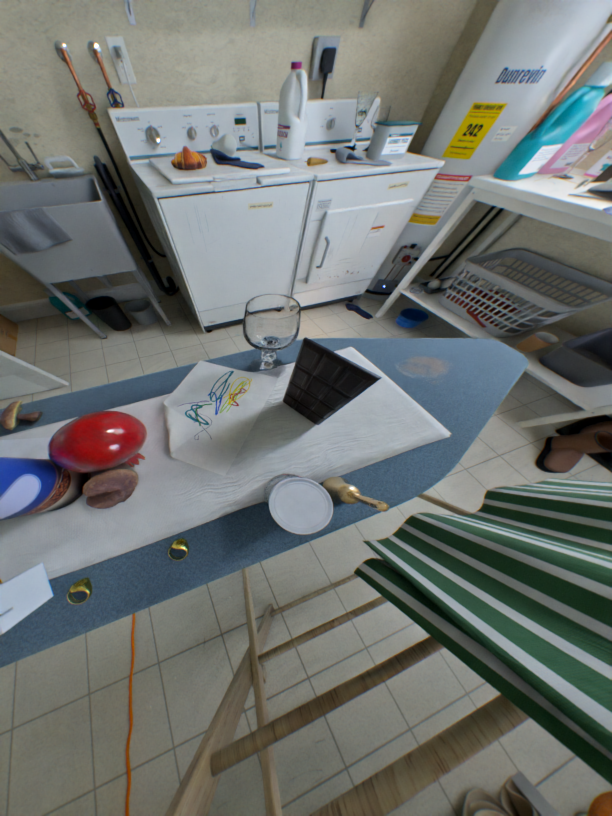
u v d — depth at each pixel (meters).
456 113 0.932
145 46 0.862
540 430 1.175
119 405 0.330
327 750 0.632
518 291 0.994
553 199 0.767
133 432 0.237
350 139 1.178
